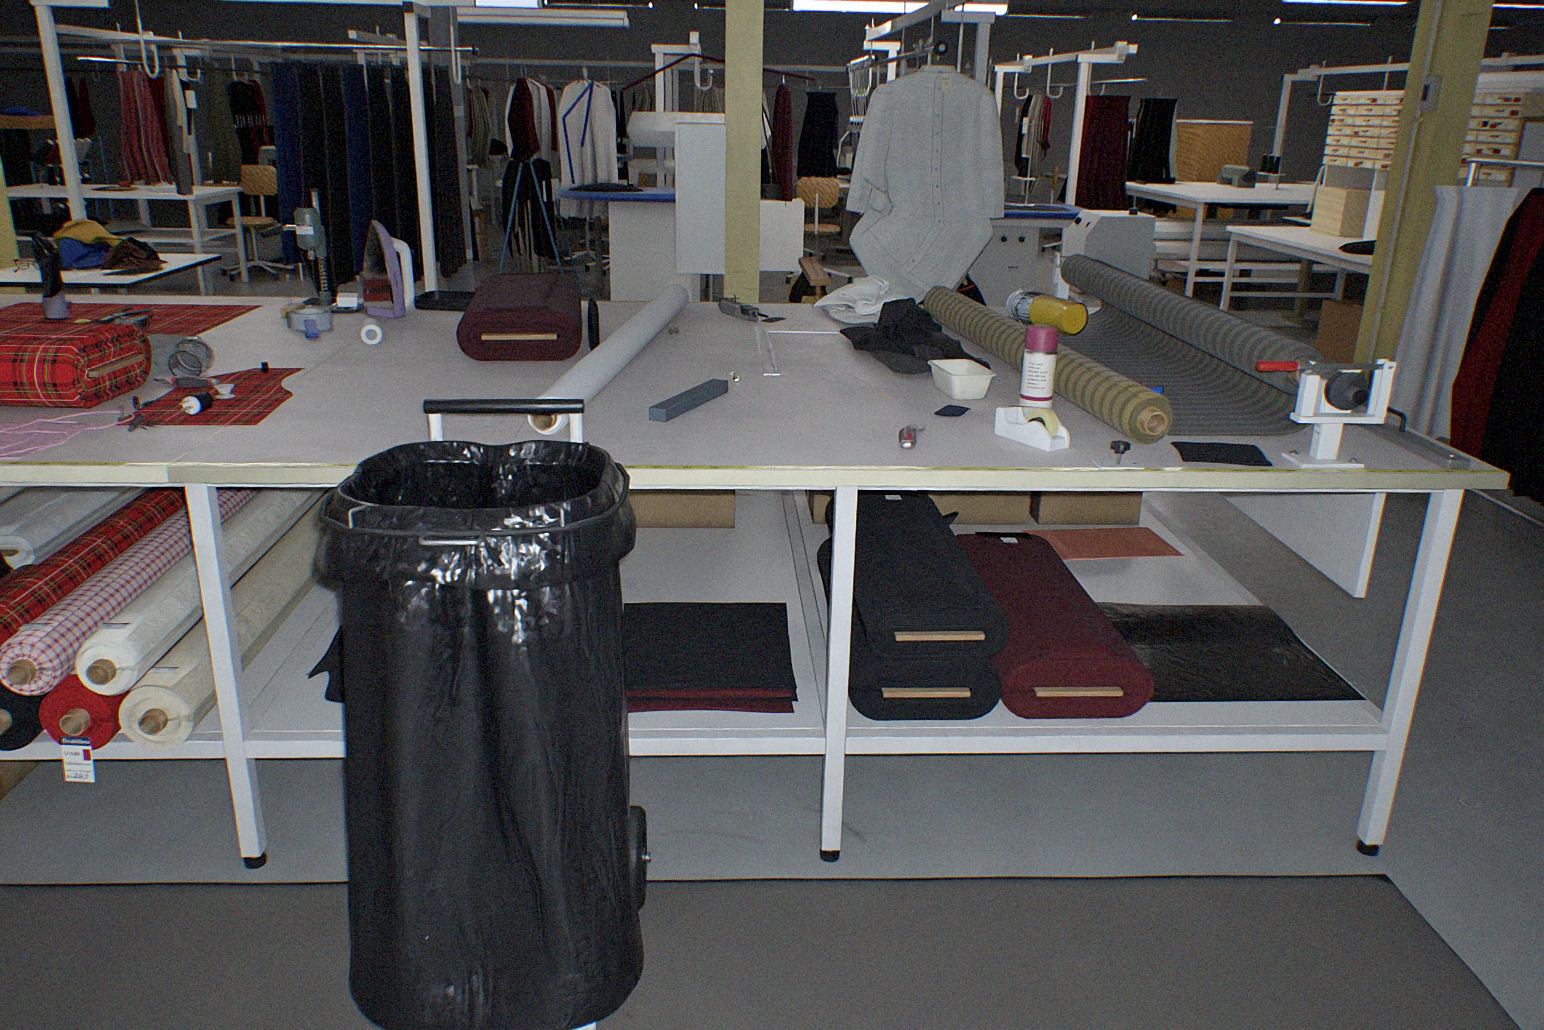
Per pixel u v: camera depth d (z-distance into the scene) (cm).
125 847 246.9
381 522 162.0
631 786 272.8
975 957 219.3
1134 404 224.7
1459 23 515.3
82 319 326.5
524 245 919.6
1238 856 251.8
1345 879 244.0
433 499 195.8
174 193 902.1
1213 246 960.2
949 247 510.0
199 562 218.4
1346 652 349.1
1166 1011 207.1
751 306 351.7
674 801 267.3
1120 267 673.8
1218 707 252.4
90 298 364.2
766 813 263.5
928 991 210.6
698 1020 202.8
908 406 253.2
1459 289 482.7
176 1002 204.3
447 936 184.1
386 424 230.6
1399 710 241.1
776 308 372.5
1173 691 258.8
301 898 231.5
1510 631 365.8
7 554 308.2
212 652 224.6
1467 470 215.2
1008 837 256.7
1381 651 350.2
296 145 599.9
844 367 289.9
